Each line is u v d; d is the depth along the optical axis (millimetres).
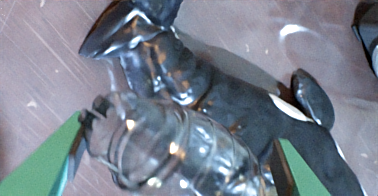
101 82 511
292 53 621
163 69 483
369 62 691
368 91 700
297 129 541
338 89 670
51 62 483
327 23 641
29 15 465
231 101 501
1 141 472
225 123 496
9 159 478
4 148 474
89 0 490
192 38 552
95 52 490
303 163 177
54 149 160
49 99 488
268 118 519
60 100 493
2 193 132
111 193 536
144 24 486
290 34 615
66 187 511
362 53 681
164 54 484
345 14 654
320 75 650
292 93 632
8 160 478
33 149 488
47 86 485
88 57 500
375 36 631
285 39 613
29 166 148
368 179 733
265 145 513
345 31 659
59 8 478
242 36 582
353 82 682
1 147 473
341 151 693
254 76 599
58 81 489
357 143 707
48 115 490
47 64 481
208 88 496
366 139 715
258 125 508
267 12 593
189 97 488
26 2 462
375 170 737
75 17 487
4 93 466
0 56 459
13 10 457
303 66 633
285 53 616
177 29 541
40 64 478
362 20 646
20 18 461
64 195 511
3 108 468
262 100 523
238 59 585
